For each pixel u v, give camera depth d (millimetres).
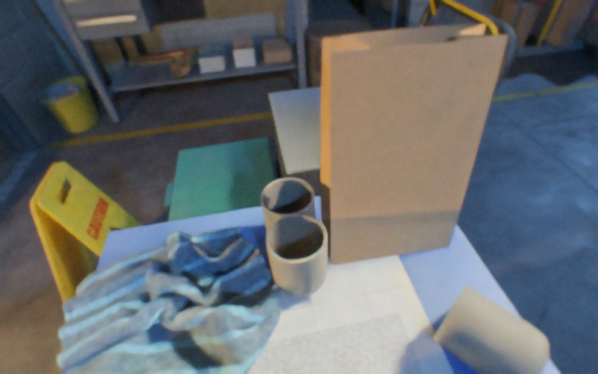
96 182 1947
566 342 1184
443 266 525
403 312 472
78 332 449
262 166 1084
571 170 1854
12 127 2090
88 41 2635
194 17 2672
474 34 360
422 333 449
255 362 430
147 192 1864
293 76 2885
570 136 2088
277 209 571
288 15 2718
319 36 2325
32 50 2325
